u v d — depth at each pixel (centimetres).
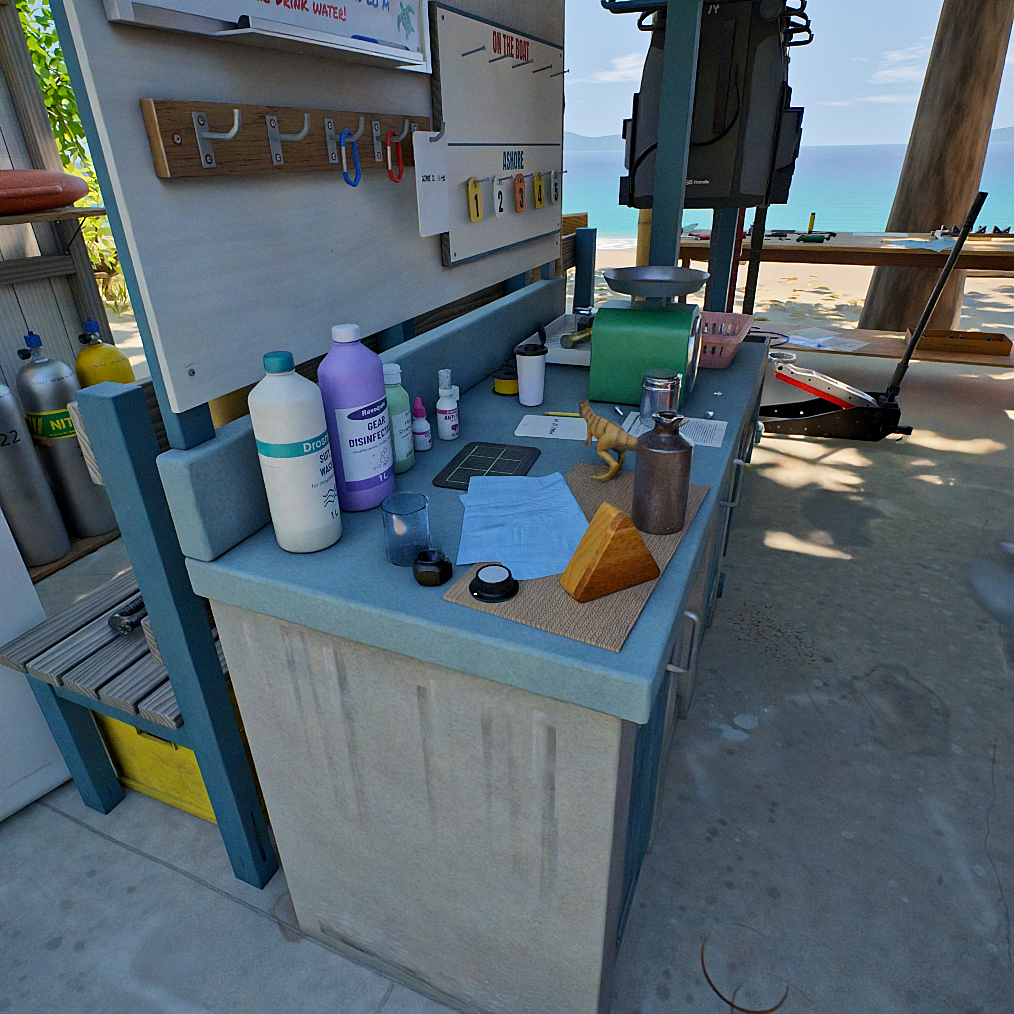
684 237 400.4
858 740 162.8
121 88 63.7
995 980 115.6
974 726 166.0
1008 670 183.2
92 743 142.0
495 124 130.2
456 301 179.6
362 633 76.9
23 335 245.0
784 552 238.7
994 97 417.4
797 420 328.3
